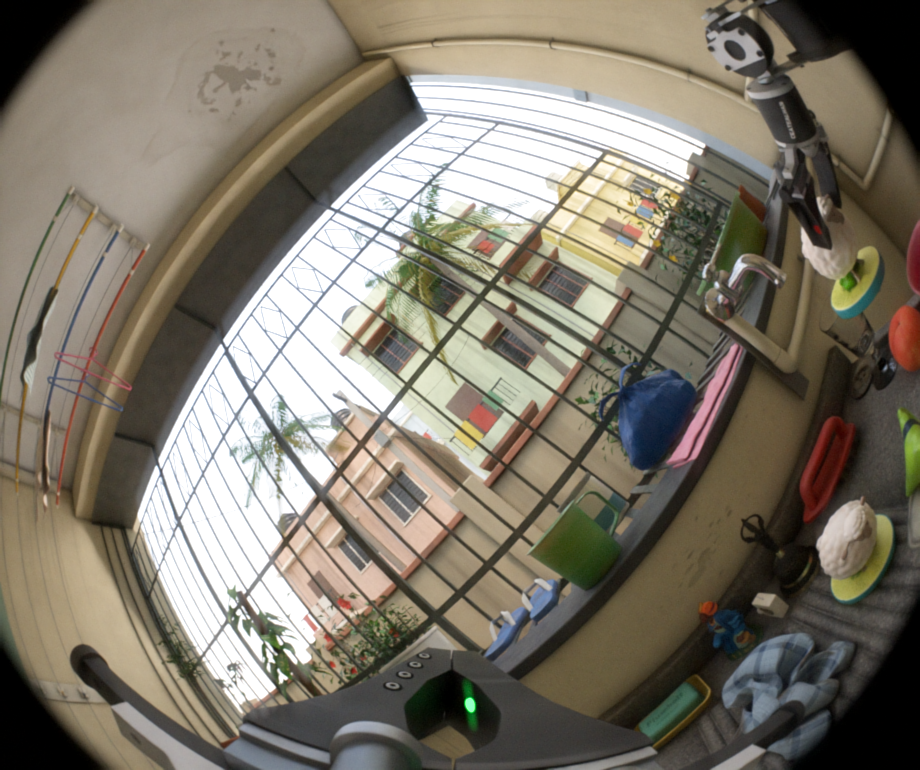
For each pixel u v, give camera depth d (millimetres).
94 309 1060
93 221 837
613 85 799
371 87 1335
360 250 1318
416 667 83
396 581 867
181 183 1141
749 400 398
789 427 354
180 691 798
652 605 359
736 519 353
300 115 1260
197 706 789
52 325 845
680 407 615
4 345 552
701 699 192
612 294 936
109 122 600
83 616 633
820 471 267
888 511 90
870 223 294
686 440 484
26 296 627
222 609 1013
